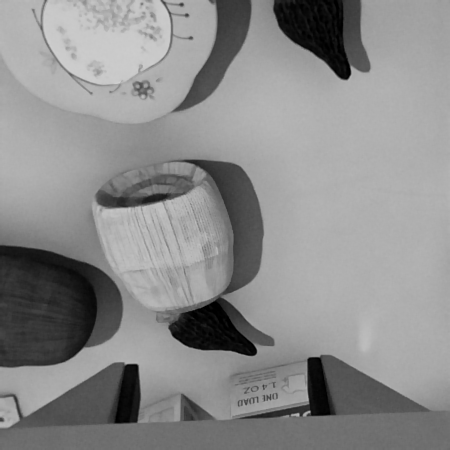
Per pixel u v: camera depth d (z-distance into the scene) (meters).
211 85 0.609
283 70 0.606
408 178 0.656
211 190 0.606
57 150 0.628
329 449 0.098
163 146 0.631
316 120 0.627
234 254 0.682
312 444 0.099
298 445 0.099
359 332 0.729
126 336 0.718
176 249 0.609
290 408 0.708
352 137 0.636
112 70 0.554
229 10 0.583
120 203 0.619
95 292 0.693
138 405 0.158
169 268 0.617
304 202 0.662
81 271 0.682
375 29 0.595
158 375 0.741
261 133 0.630
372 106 0.624
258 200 0.659
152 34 0.544
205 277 0.630
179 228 0.601
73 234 0.665
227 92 0.612
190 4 0.539
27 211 0.652
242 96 0.615
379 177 0.654
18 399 0.746
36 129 0.619
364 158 0.646
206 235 0.611
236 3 0.580
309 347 0.735
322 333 0.728
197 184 0.617
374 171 0.652
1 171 0.634
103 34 0.541
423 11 0.590
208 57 0.562
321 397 0.150
